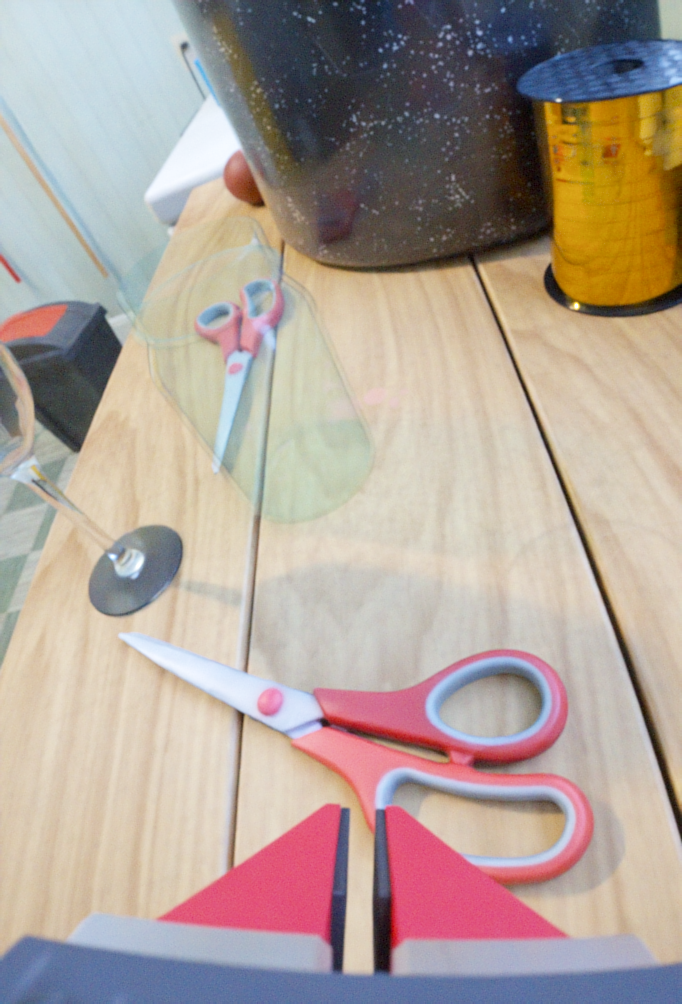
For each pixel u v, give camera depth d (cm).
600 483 24.0
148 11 152.4
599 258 28.6
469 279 37.3
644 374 27.1
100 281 220.8
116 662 26.5
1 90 165.0
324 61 30.1
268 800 20.1
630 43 26.1
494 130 31.7
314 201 38.9
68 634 28.7
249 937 5.7
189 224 64.2
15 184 189.2
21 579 174.3
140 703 24.6
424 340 34.6
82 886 20.0
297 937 5.8
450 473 27.1
